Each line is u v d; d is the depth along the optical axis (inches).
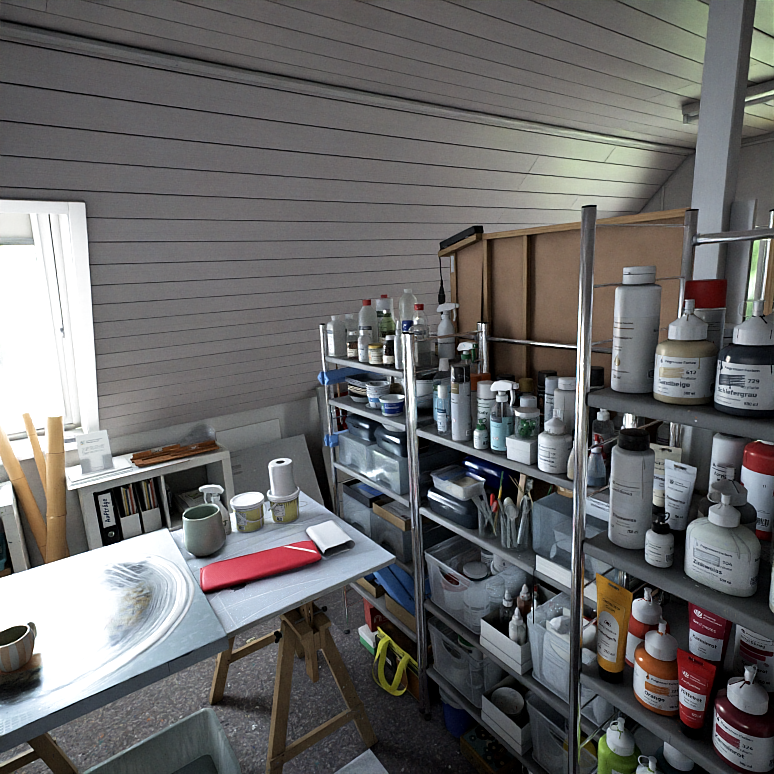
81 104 64.48
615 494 38.77
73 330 100.31
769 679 39.08
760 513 38.83
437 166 100.96
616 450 38.38
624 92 88.72
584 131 112.26
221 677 88.13
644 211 154.25
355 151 89.03
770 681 39.11
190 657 54.60
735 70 48.46
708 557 33.69
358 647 99.64
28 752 73.22
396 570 91.28
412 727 81.88
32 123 63.96
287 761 70.98
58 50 59.44
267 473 138.77
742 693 33.84
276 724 69.84
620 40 67.64
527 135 105.98
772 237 39.15
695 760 35.76
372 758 77.05
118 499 120.55
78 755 80.81
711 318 34.92
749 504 36.67
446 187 106.98
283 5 54.22
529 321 74.44
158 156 73.91
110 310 91.90
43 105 62.77
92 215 76.40
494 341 76.76
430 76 75.84
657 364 34.16
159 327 100.72
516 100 89.22
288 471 83.90
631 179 138.47
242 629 60.40
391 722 82.97
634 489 37.69
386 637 92.69
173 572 69.37
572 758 44.89
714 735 35.46
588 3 57.49
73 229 76.28
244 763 77.61
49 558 107.83
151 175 75.67
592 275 35.95
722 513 33.14
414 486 74.54
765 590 33.55
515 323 76.89
